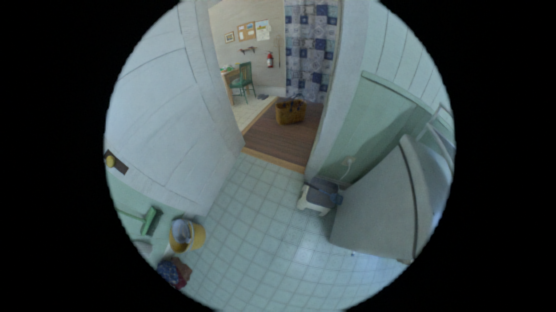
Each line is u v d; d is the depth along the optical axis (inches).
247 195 37.95
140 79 6.60
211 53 20.52
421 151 8.03
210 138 30.43
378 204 13.26
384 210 11.03
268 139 56.96
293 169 44.78
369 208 15.38
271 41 56.74
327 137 22.77
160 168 15.23
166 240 16.09
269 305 9.94
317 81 66.81
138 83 6.54
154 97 11.04
